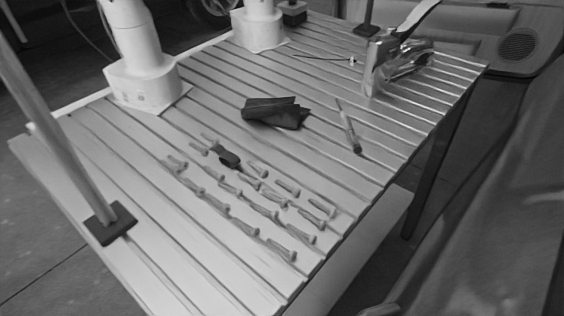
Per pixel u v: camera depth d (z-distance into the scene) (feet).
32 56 6.448
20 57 6.297
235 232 1.660
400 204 4.022
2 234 4.812
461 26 4.871
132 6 2.018
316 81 2.643
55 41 6.601
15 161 5.916
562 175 1.043
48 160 2.081
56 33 6.510
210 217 1.731
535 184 1.086
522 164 1.241
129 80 2.269
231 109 2.409
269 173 1.942
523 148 1.346
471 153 5.699
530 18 4.592
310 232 1.647
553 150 1.191
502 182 1.231
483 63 2.761
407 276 1.284
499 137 1.747
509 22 4.556
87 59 8.611
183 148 2.122
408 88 2.531
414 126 2.206
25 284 4.253
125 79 2.278
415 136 2.135
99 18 6.985
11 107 7.141
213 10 9.147
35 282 4.268
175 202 1.812
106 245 1.630
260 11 2.878
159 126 2.293
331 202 1.798
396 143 2.093
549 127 1.348
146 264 1.554
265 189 1.855
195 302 1.416
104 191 1.882
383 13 5.025
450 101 2.394
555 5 4.365
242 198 1.865
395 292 1.269
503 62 5.051
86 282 4.247
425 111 2.319
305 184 1.877
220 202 1.756
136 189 1.885
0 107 7.154
